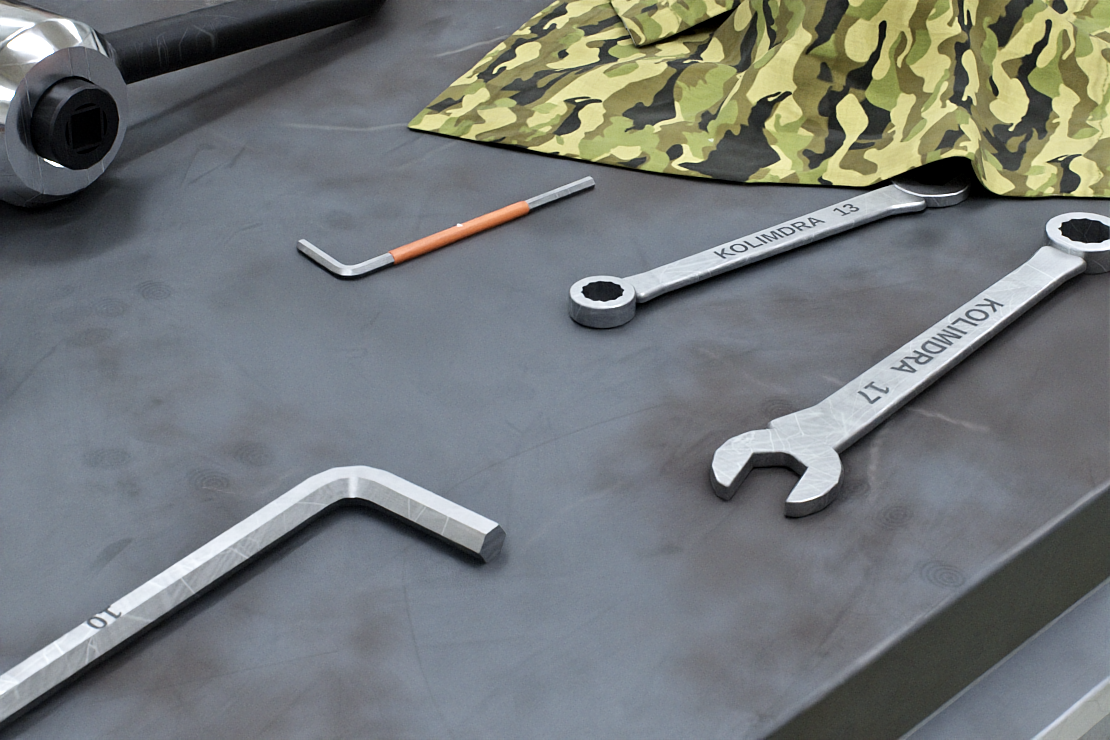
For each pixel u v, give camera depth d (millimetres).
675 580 568
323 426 634
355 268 714
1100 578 627
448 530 576
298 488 588
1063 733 664
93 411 642
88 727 515
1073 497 603
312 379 658
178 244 737
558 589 564
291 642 544
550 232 746
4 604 558
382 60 882
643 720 518
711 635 547
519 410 643
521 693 527
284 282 713
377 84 860
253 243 738
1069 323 690
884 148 794
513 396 650
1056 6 929
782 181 779
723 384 656
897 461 619
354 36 905
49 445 625
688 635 547
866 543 583
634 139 806
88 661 529
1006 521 592
